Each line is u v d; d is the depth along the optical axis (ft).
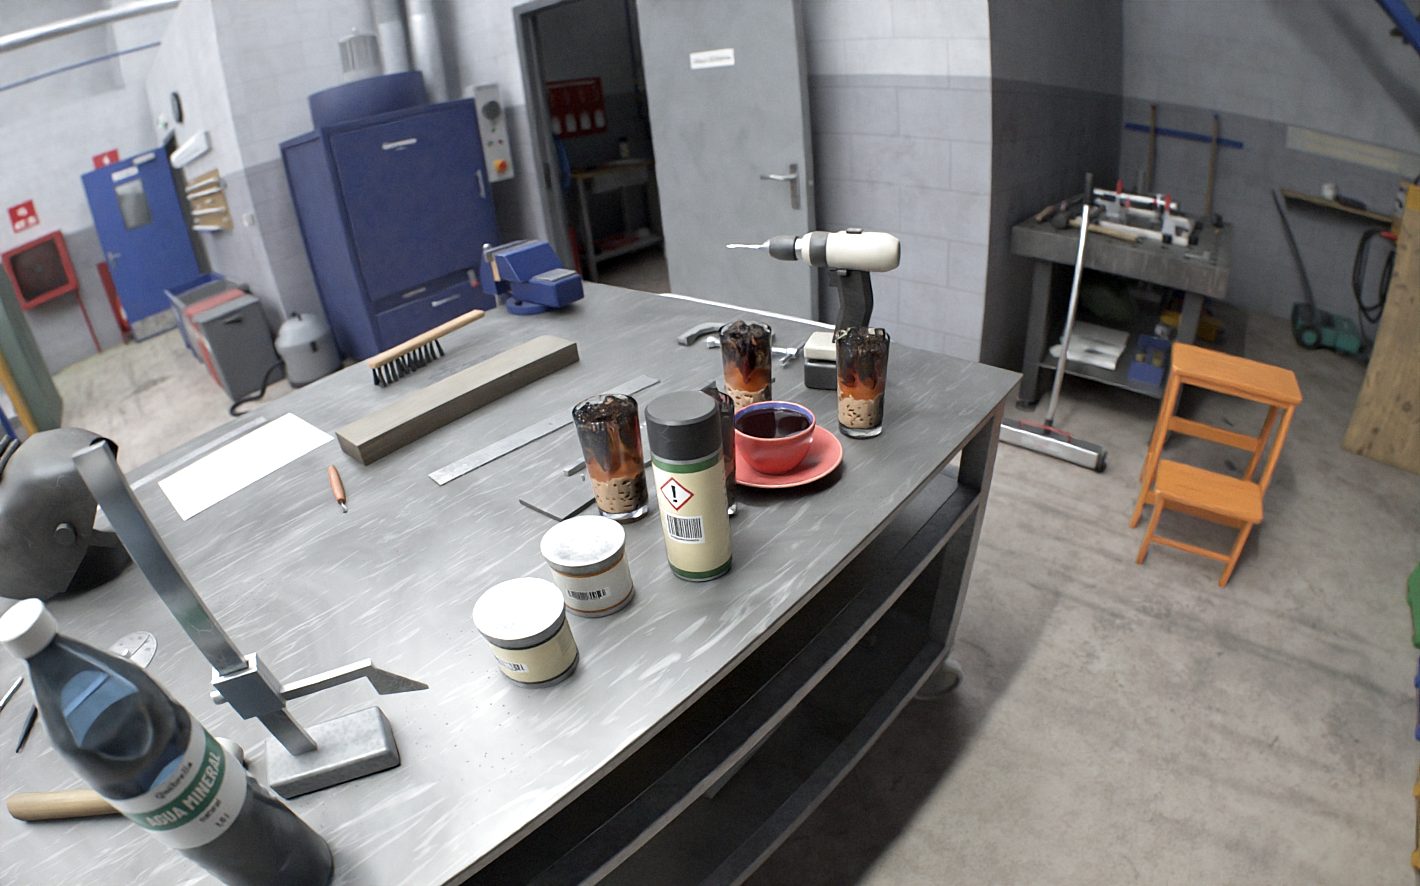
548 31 13.651
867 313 3.166
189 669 1.939
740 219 8.860
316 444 3.393
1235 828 3.296
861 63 6.957
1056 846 3.609
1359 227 9.337
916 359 3.661
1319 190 9.654
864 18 6.580
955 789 4.197
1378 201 8.759
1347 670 4.136
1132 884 3.191
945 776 4.311
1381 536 5.459
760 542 2.413
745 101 7.727
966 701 4.891
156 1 13.745
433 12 10.526
